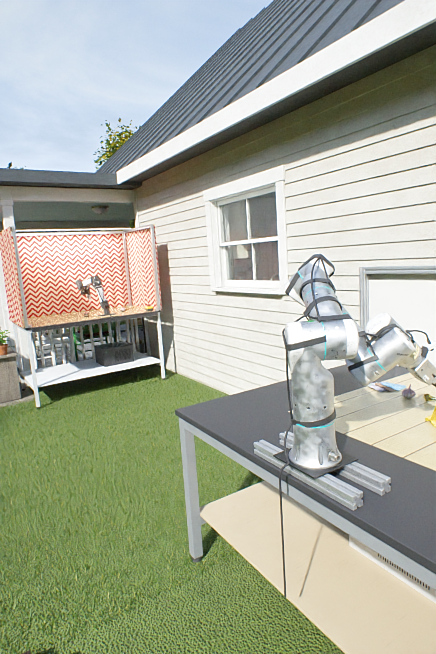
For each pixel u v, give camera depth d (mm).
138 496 2652
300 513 1973
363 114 2692
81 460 3195
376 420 1690
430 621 1364
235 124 3423
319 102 2971
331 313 1293
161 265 5436
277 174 3378
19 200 5083
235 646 1589
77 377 4686
